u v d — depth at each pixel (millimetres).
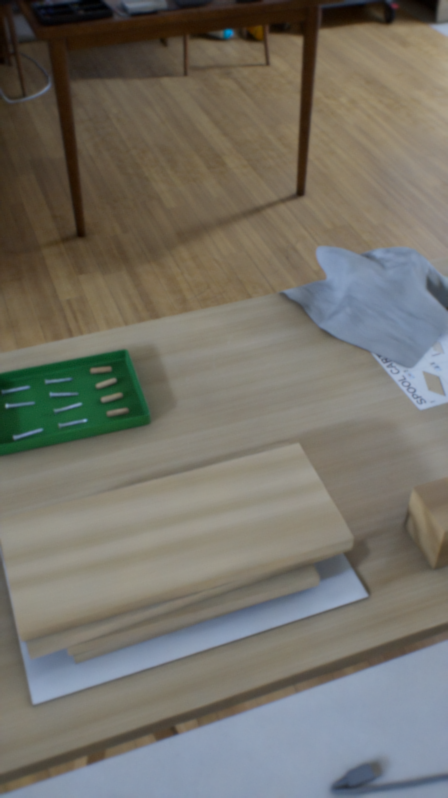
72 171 2772
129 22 2438
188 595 877
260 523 928
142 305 2641
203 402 1176
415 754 800
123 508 945
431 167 3335
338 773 787
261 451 1033
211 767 792
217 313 1332
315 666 871
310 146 3478
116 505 949
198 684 856
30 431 1129
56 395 1177
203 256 2852
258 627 903
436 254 2856
